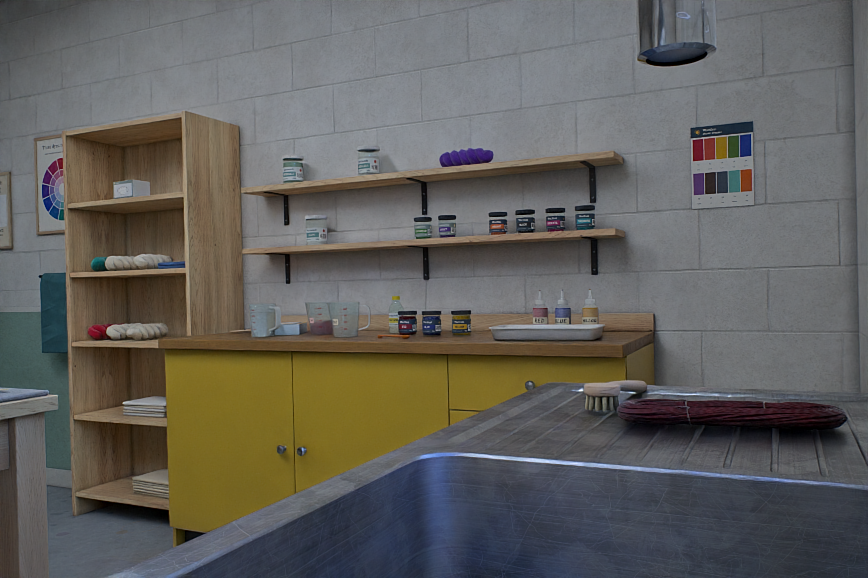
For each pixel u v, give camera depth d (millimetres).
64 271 4127
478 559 812
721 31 2634
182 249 3735
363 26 3269
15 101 4281
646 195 2756
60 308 4001
